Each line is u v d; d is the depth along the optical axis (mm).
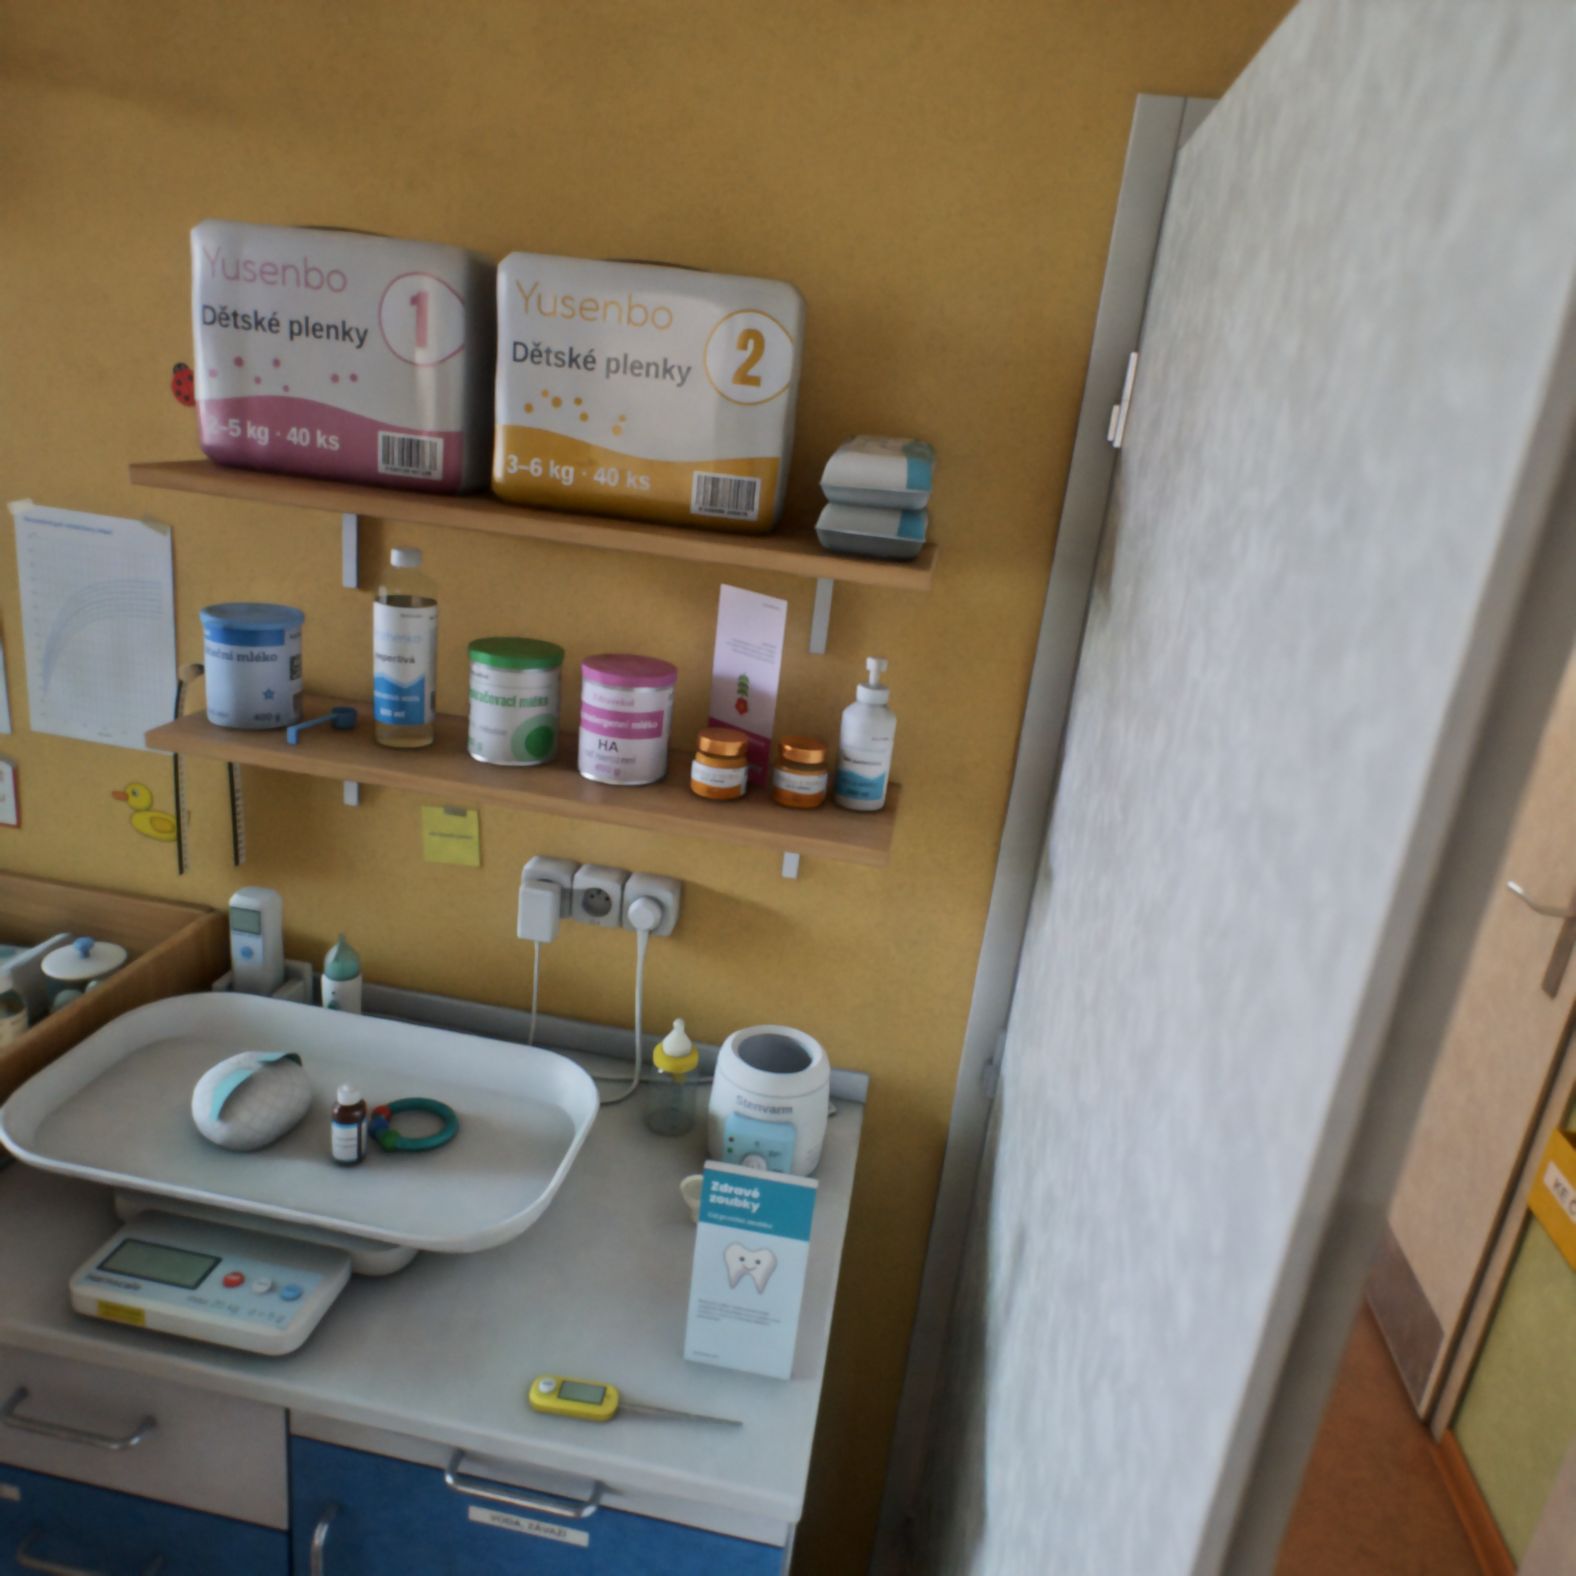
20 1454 1129
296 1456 1073
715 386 1142
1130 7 1136
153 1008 1372
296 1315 1044
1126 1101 715
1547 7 365
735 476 1167
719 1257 1054
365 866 1547
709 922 1493
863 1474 1717
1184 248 1006
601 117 1237
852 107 1198
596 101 1233
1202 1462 475
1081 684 1240
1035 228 1204
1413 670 388
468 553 1399
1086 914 974
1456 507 374
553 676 1296
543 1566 1065
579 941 1530
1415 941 401
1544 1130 2054
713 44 1200
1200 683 692
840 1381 1674
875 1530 1745
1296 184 649
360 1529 1088
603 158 1248
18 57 1311
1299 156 652
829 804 1297
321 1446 1064
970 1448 1180
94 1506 1134
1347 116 569
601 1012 1557
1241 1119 492
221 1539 1120
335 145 1286
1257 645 581
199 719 1334
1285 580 551
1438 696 366
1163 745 770
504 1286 1154
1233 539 666
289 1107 1221
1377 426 459
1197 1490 476
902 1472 1690
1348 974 402
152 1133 1217
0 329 1408
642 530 1143
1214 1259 499
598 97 1232
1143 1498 550
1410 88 483
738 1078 1307
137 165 1326
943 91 1181
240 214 1324
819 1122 1337
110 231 1353
